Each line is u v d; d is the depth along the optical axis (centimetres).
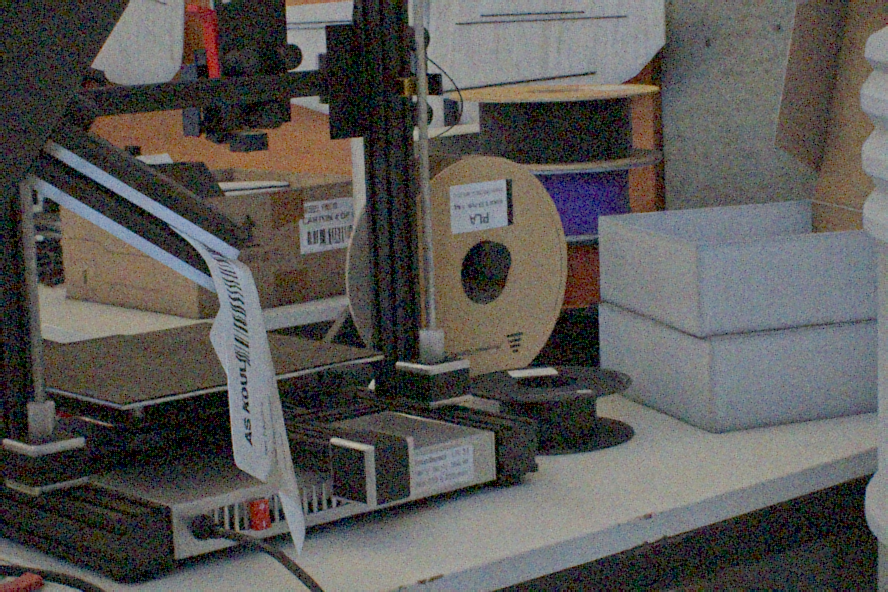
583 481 159.1
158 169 256.6
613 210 198.9
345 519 150.8
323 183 250.8
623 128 198.3
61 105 52.5
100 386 151.4
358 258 180.8
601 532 145.8
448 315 179.8
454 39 241.8
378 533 146.7
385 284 166.9
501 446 156.5
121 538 134.8
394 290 166.8
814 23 195.4
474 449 154.9
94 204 54.4
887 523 136.7
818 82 196.4
